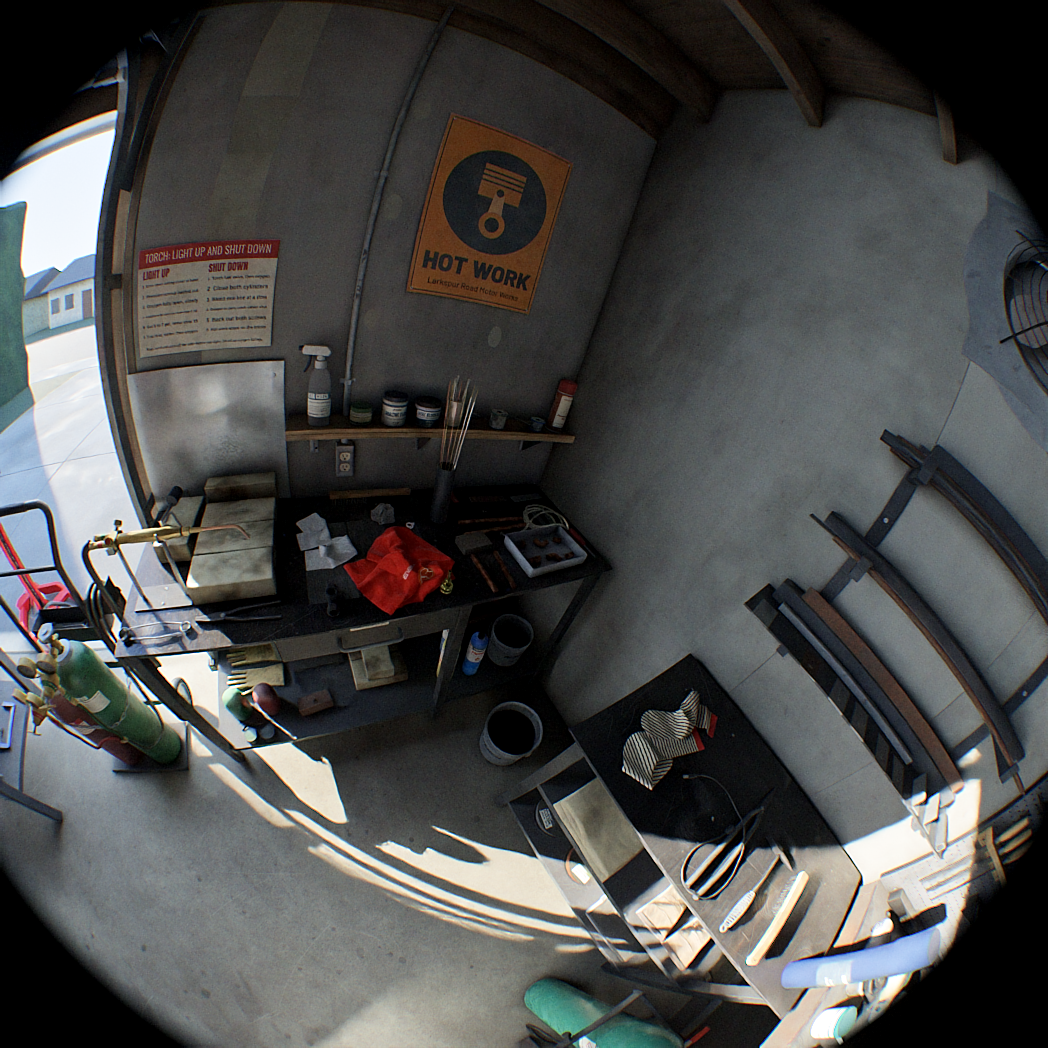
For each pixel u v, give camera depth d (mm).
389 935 622
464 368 1058
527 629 1580
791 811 526
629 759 633
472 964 586
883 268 334
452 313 918
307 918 572
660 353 954
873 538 500
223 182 370
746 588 806
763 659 757
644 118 607
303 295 684
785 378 644
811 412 604
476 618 1682
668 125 615
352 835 908
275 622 672
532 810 1060
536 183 716
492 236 795
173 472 737
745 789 589
